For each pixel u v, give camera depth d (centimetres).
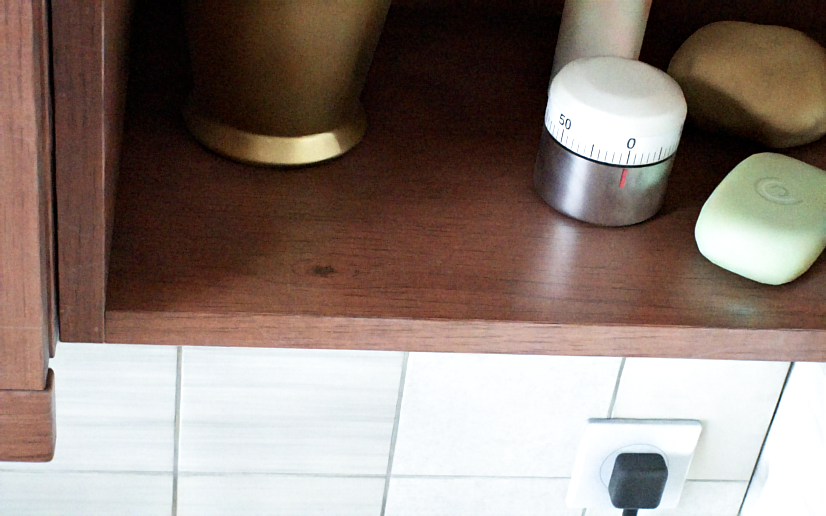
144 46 76.9
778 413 107.1
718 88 73.1
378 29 67.4
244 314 60.2
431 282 63.3
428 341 61.9
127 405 101.0
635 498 106.3
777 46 73.1
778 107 71.8
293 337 61.1
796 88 71.6
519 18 84.4
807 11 86.5
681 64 74.9
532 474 108.7
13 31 48.5
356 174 69.4
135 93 73.0
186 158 68.9
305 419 103.3
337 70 66.6
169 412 101.8
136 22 78.9
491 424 105.3
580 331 62.4
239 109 67.6
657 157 66.3
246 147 68.5
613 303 63.6
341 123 69.9
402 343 61.9
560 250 66.3
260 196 67.1
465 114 75.0
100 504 106.3
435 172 70.3
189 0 65.5
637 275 65.4
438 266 64.3
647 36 84.4
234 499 107.2
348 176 69.2
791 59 72.3
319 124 68.6
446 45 80.8
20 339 56.0
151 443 103.3
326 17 63.9
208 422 102.6
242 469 105.6
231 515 108.1
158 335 60.4
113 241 63.1
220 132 69.0
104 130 54.7
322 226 65.7
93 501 106.0
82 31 52.0
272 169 68.9
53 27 51.8
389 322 61.1
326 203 67.2
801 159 75.2
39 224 53.2
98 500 106.0
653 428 105.8
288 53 64.9
